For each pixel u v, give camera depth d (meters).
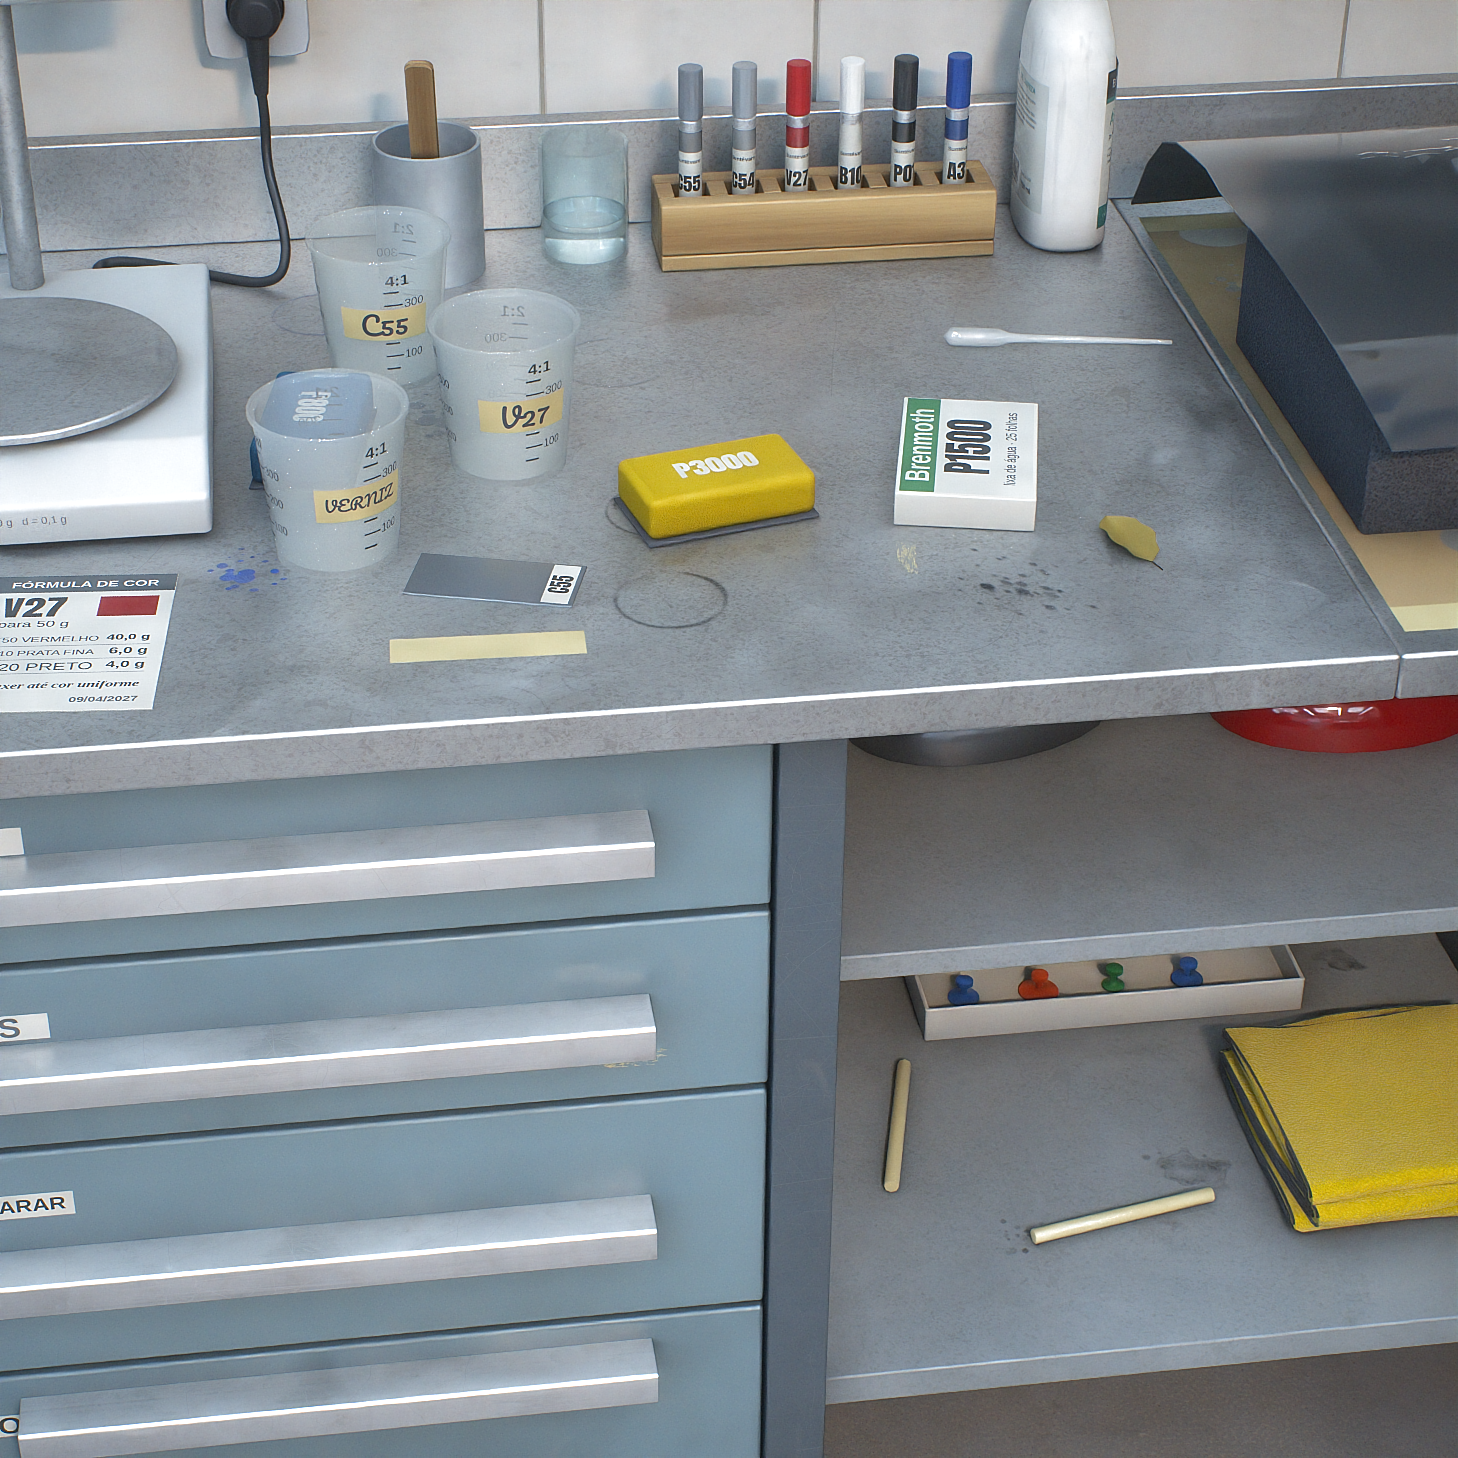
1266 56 2.260
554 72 2.187
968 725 1.693
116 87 2.147
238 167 2.149
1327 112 2.247
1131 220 2.227
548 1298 1.926
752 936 1.794
